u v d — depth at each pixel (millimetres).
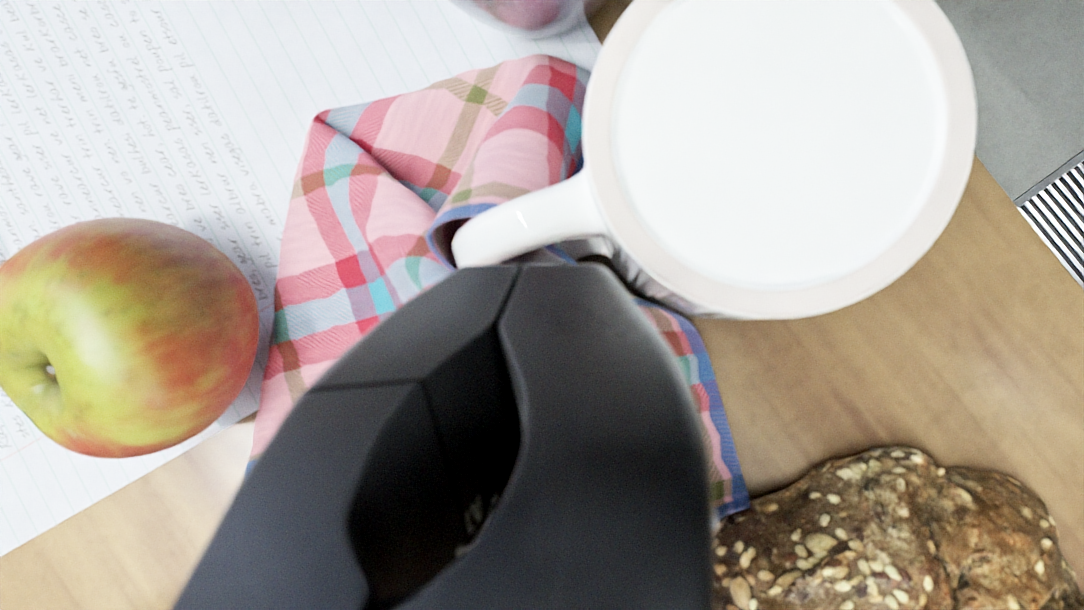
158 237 225
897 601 216
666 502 92
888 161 162
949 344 251
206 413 230
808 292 162
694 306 181
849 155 163
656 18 165
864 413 253
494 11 208
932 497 235
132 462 276
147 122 276
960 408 250
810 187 164
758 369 256
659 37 166
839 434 254
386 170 265
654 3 165
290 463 105
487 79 257
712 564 88
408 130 262
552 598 85
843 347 254
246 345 239
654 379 111
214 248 243
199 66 275
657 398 107
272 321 272
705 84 166
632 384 110
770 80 164
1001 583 218
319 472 103
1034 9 1153
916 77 162
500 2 198
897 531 225
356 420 110
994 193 250
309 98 271
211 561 94
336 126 266
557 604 84
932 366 251
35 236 280
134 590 276
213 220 274
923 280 252
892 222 162
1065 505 247
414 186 264
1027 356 248
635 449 100
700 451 99
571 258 227
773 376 256
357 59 269
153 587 275
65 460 278
